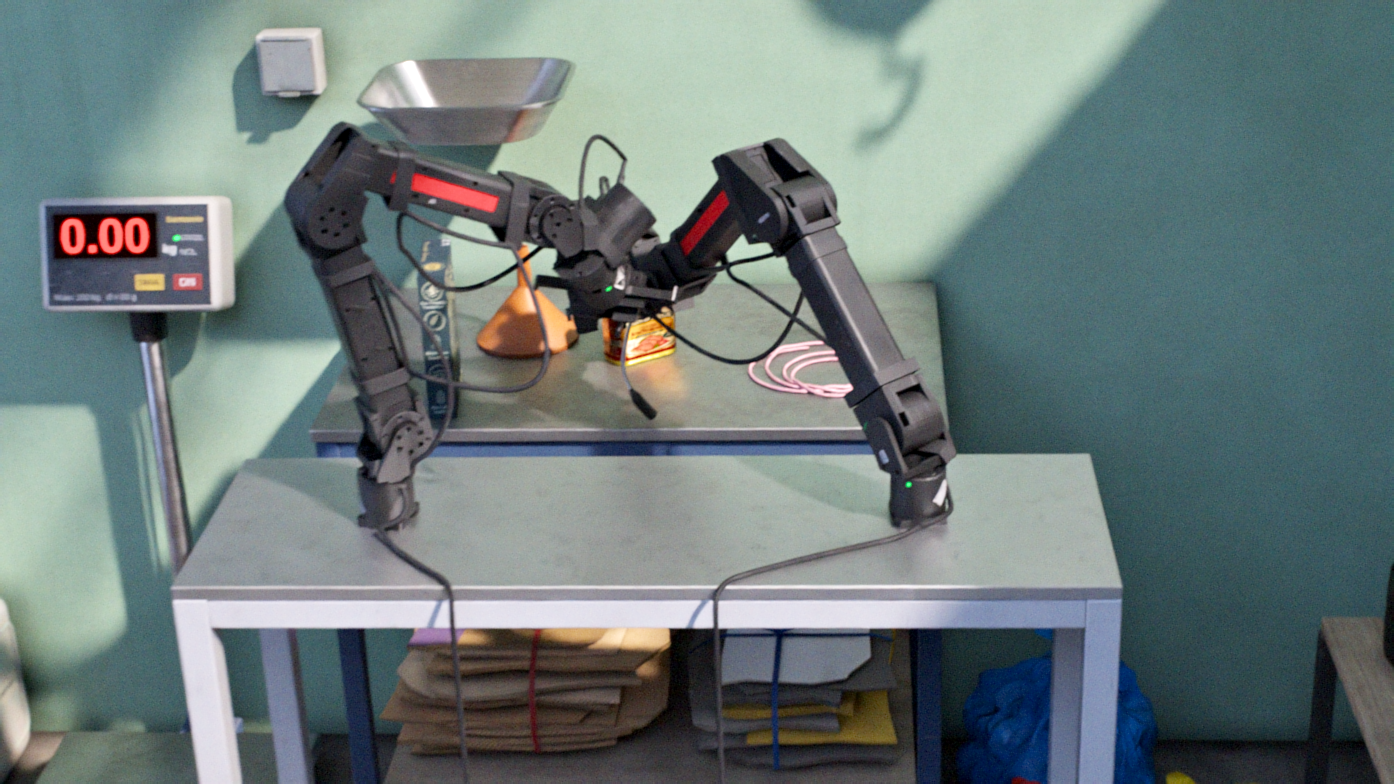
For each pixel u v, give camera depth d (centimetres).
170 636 342.4
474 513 239.0
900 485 230.5
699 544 230.3
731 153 236.1
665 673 304.9
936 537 229.8
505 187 228.6
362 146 218.0
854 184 304.7
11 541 337.5
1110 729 225.3
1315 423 314.1
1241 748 333.8
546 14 298.2
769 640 304.1
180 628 227.8
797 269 233.9
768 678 295.0
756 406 271.2
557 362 286.7
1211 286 306.9
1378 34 291.2
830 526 233.0
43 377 325.7
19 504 334.8
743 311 301.2
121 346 322.7
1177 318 309.1
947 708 337.5
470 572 226.4
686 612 223.3
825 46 297.2
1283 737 335.2
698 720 295.8
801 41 297.1
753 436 265.7
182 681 345.6
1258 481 318.4
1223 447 316.6
